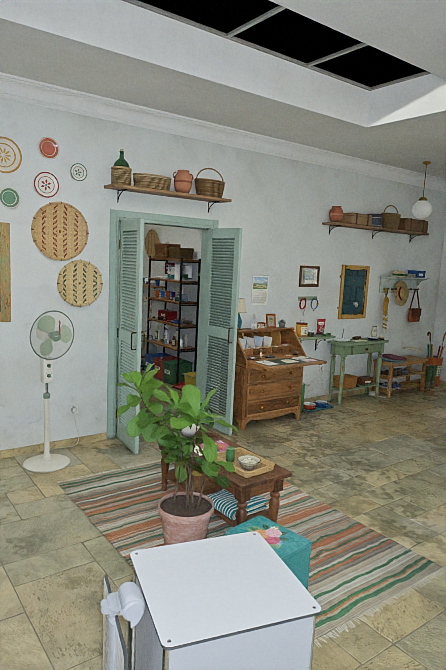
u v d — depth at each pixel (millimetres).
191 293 7487
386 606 2774
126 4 3397
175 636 1281
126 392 4858
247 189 5631
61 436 4784
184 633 1293
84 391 4853
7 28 3117
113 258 4815
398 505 3958
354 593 2857
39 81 4068
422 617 2700
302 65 4331
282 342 6142
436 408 6773
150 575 1521
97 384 4921
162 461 3948
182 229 7597
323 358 6774
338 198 6494
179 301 7134
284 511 3765
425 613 2732
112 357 4959
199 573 1542
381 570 3090
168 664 1267
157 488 4036
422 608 2771
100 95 4352
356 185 6656
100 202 4673
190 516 2994
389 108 4727
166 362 7499
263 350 5728
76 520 3504
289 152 5852
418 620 2675
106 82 4014
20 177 4240
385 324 7273
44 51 3449
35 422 4619
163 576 1519
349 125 4906
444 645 2506
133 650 1402
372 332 7118
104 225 4728
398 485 4322
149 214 4966
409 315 7653
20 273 4353
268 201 5830
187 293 7574
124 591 1419
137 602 1385
